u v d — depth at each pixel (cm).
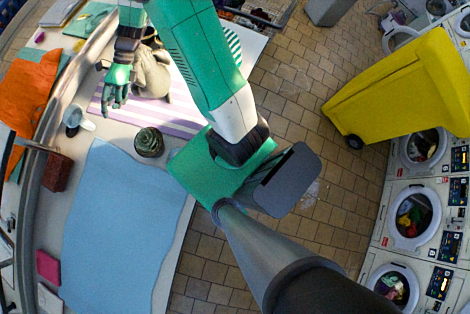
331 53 209.3
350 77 215.5
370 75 130.9
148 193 63.3
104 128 58.2
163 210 64.8
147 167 63.4
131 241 59.6
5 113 30.9
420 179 170.1
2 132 13.3
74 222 51.0
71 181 52.0
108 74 33.7
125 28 29.0
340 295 6.4
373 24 252.5
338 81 208.1
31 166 40.6
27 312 26.7
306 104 191.0
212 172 53.8
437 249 126.7
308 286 7.8
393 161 214.6
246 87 32.2
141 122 63.4
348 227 198.6
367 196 209.8
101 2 52.5
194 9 18.0
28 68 35.9
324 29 210.6
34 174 40.1
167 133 66.8
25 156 41.1
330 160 195.5
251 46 80.1
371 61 234.2
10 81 29.9
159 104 66.1
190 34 20.1
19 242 33.9
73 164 52.6
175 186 66.8
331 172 195.0
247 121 38.4
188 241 148.0
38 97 41.5
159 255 62.7
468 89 93.0
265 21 108.4
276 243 13.2
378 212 212.4
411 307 121.1
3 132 13.5
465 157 123.8
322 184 190.7
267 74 179.4
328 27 213.5
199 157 52.8
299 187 45.1
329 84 203.1
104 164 57.6
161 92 60.8
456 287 94.9
